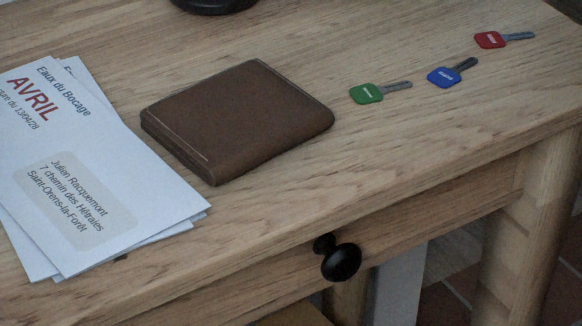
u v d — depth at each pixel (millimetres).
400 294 1553
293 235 718
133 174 743
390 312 1567
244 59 859
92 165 749
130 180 738
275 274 798
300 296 836
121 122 786
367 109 812
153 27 891
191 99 788
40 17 899
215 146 747
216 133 758
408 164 764
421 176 760
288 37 884
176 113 775
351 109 812
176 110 777
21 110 795
